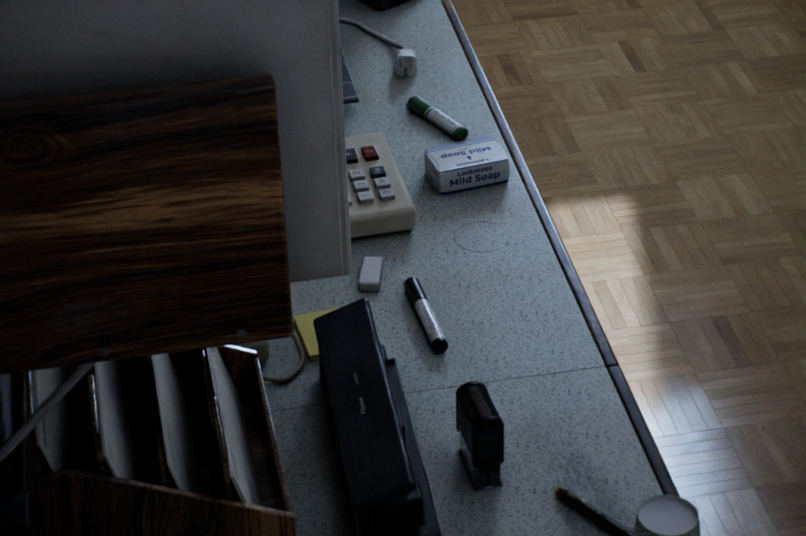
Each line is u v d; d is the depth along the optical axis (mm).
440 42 2601
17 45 1138
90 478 1629
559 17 4359
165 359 1850
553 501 1800
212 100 1144
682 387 3188
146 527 1670
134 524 1666
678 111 3976
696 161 3803
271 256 1212
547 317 2051
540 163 3815
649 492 1807
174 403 1804
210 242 1198
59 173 1152
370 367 1836
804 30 4269
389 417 1767
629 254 3529
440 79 2512
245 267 1213
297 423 1910
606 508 1789
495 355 1996
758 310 3368
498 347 2008
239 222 1194
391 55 2573
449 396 1940
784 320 3340
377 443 1745
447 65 2544
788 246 3536
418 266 2141
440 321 2051
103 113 1136
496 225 2208
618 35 4275
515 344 2012
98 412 1654
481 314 2059
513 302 2077
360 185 2215
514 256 2153
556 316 2052
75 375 1323
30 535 1451
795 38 4237
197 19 1152
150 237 1188
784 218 3617
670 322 3345
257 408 1916
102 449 1627
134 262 1196
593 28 4307
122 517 1659
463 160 2269
